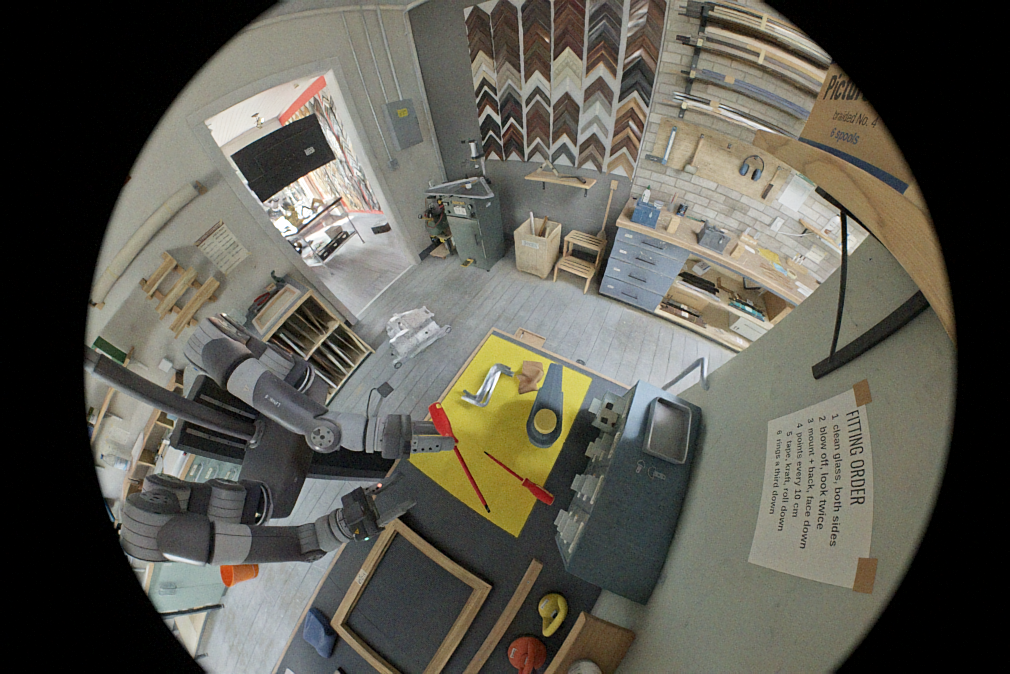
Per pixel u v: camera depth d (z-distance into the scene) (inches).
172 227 18.49
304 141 42.88
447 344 78.09
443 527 21.63
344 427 12.05
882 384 3.34
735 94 25.59
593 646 9.37
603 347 73.73
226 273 36.98
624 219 56.11
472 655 14.42
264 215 39.96
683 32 19.32
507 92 51.40
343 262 116.84
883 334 3.41
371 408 66.68
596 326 78.45
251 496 13.08
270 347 16.64
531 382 28.27
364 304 93.22
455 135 72.87
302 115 76.37
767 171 35.04
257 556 6.91
